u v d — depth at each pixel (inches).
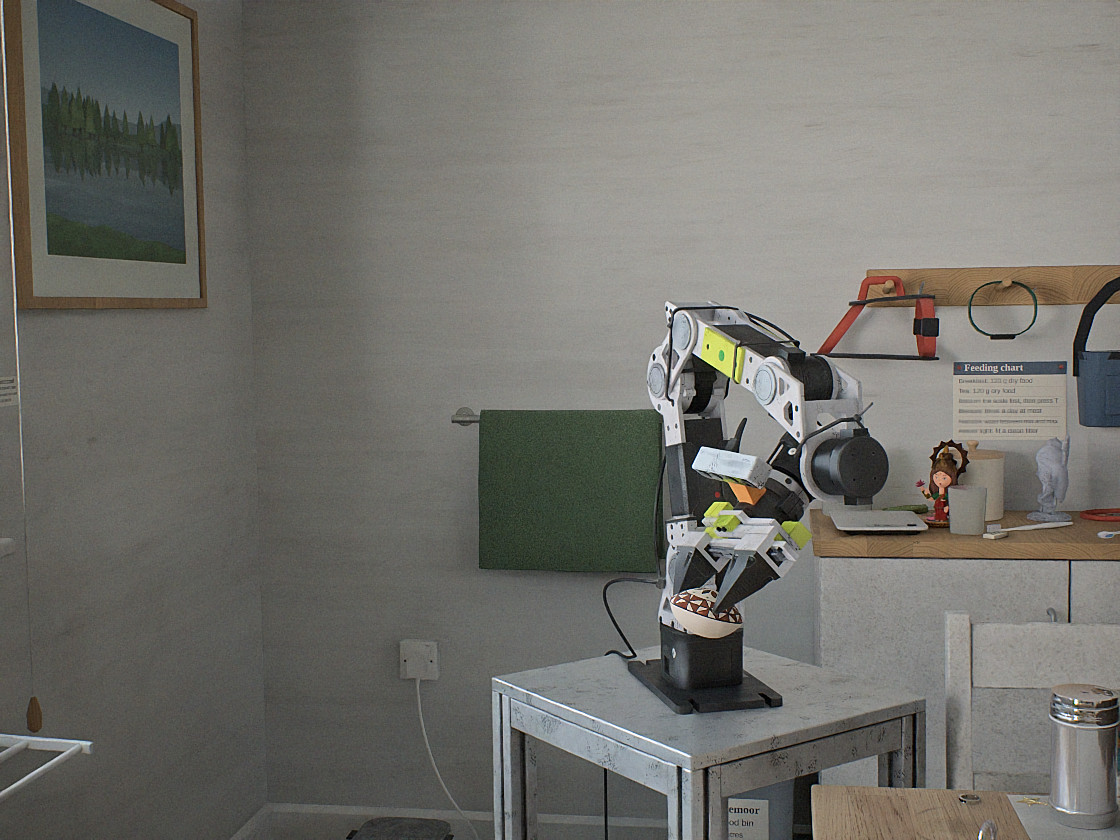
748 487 55.43
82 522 94.90
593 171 119.68
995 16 113.67
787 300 118.03
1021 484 116.28
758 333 61.70
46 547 90.25
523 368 121.98
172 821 108.77
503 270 121.56
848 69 115.77
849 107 116.00
